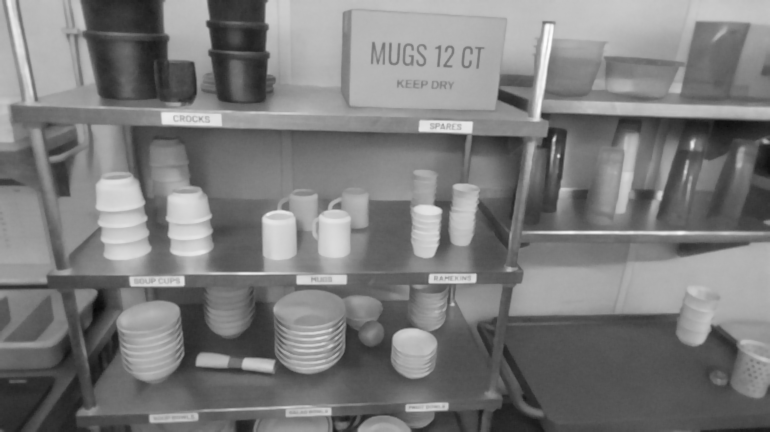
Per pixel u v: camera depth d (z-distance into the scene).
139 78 1.016
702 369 1.547
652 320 1.794
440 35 1.058
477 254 1.236
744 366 1.426
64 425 1.776
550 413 1.332
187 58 1.394
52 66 1.362
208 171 1.513
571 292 1.822
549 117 1.297
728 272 1.871
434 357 1.339
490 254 1.240
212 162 1.505
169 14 1.350
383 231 1.345
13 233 1.507
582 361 1.554
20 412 1.165
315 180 1.562
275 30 1.394
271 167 1.531
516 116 1.085
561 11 1.465
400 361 1.315
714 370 1.516
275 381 1.307
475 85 1.108
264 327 1.535
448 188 1.622
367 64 1.058
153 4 0.998
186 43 1.380
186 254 1.146
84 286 1.049
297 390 1.279
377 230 1.349
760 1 1.521
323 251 1.180
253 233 1.288
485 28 1.068
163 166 1.256
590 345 1.637
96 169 1.473
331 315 1.358
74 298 1.079
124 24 0.971
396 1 1.403
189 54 1.391
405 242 1.283
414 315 1.539
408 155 1.567
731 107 1.309
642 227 1.447
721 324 1.803
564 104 1.253
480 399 1.281
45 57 1.353
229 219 1.370
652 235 1.420
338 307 1.363
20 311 1.523
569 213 1.530
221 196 1.545
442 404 1.272
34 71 1.362
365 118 0.991
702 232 1.438
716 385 1.477
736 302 1.927
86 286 1.049
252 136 1.491
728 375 1.525
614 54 1.528
